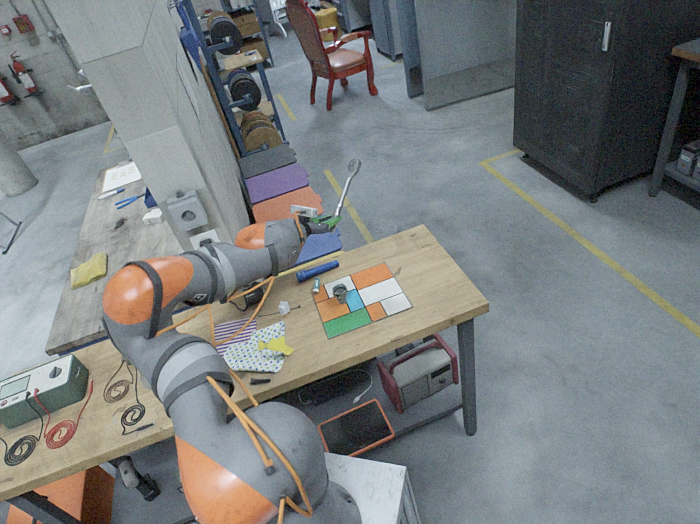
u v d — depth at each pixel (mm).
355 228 3066
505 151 3431
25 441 1243
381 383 1887
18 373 1338
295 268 2050
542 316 2199
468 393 1625
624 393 1822
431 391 1774
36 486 1165
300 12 4220
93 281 1783
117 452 1183
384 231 2975
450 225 2883
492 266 2529
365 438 1701
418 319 1300
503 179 3153
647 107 2418
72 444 1209
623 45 2145
